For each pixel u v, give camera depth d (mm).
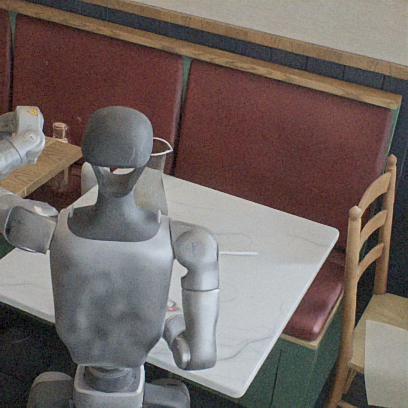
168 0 2388
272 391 2265
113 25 2459
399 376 1976
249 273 1799
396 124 2231
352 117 2234
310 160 2337
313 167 2340
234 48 2351
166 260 1246
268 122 2352
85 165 2386
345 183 2314
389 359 2027
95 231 1218
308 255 1885
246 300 1711
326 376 2546
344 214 2350
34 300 1646
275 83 2299
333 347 2477
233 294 1725
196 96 2427
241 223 1983
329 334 2278
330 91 2193
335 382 2078
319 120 2280
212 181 2510
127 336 1323
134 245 1224
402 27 2108
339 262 2375
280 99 2310
